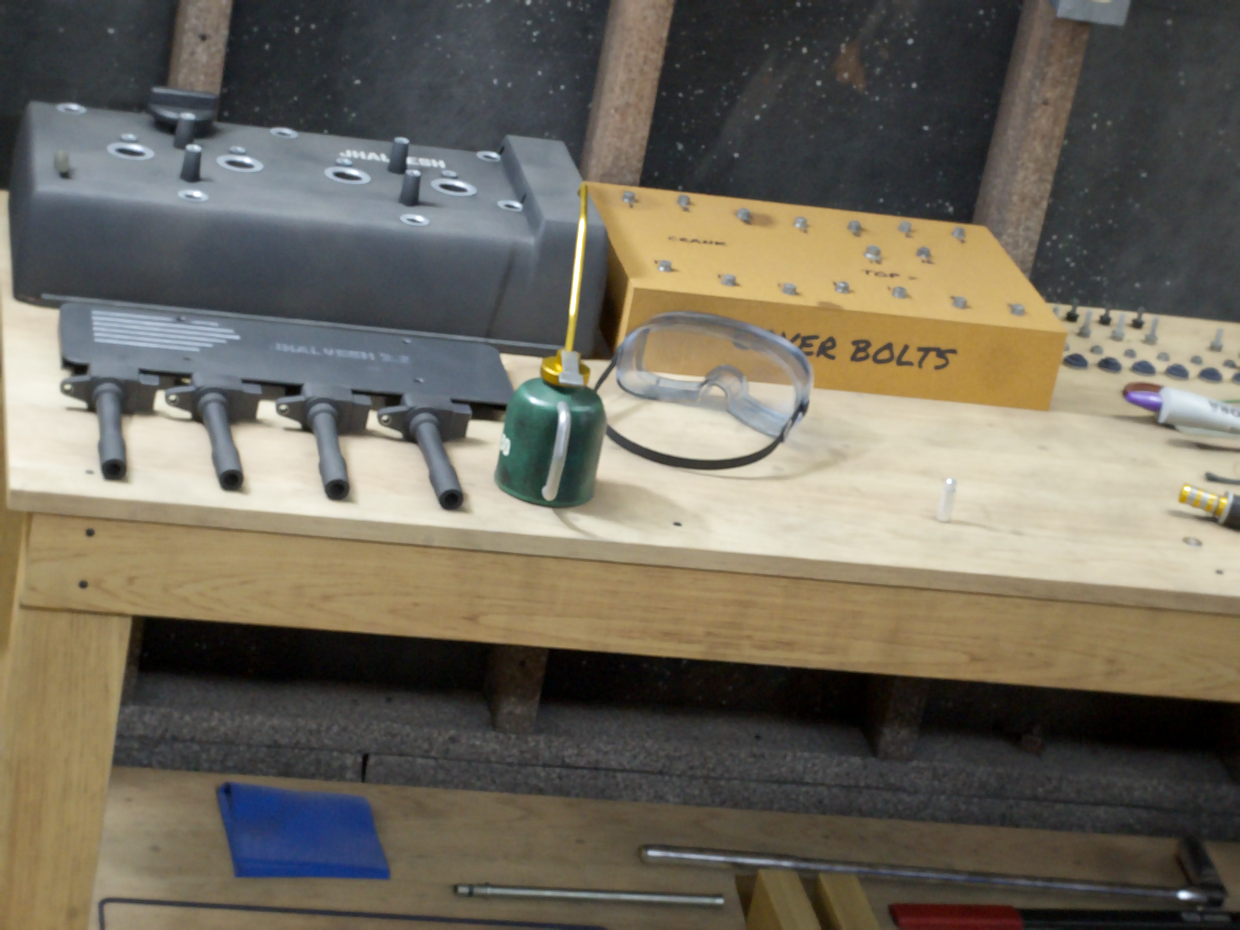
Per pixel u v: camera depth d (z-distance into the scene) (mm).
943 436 2968
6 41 3163
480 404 2844
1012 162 3318
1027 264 3350
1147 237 3461
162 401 2729
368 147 3084
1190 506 2921
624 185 3239
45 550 2577
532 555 2654
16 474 2552
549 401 2651
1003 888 3438
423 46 3238
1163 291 3491
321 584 2631
